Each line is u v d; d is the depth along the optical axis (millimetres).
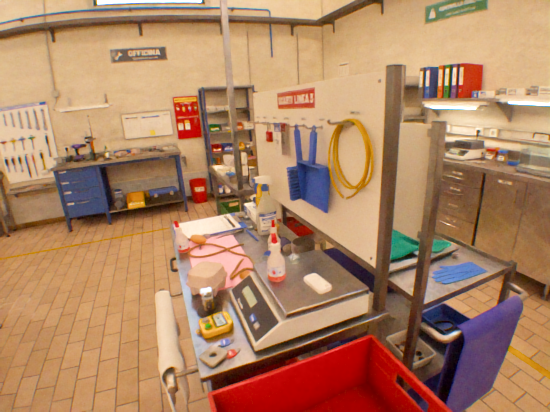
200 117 4769
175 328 820
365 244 794
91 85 4056
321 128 893
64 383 1609
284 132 1109
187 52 4413
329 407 709
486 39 2587
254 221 1454
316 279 776
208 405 1497
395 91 610
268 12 4602
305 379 677
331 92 815
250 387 621
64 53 3797
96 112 4186
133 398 1534
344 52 4655
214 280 872
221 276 905
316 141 888
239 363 652
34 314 2236
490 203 2341
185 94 4584
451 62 3001
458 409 955
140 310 2288
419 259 792
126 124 4381
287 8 4753
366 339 716
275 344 701
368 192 744
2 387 1519
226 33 1881
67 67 3866
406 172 810
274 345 698
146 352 1866
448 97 2824
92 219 4412
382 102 643
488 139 2805
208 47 4501
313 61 5191
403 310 1340
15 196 3987
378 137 676
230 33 4556
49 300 2426
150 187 4785
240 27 4582
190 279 880
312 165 888
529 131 2394
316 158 958
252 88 4587
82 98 4060
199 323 757
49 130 3990
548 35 2052
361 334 835
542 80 2214
